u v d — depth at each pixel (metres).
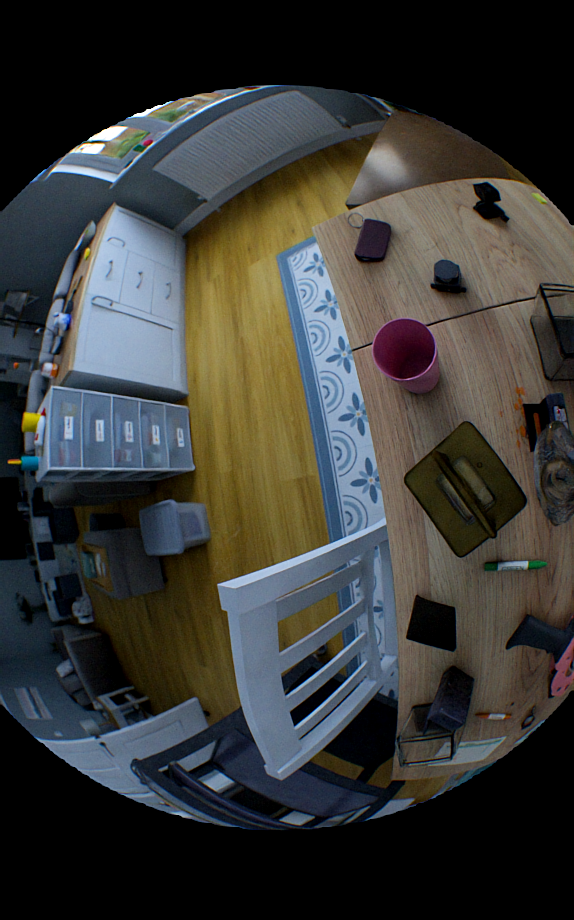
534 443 0.270
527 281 0.266
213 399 1.689
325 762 1.157
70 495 1.605
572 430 0.248
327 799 0.454
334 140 1.183
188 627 1.820
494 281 0.300
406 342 0.345
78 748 0.769
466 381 0.339
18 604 3.312
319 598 0.476
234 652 0.330
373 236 0.393
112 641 2.720
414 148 0.557
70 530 3.002
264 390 1.482
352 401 1.219
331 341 1.276
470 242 0.311
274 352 1.454
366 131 1.030
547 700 0.175
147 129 0.814
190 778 0.384
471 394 0.336
